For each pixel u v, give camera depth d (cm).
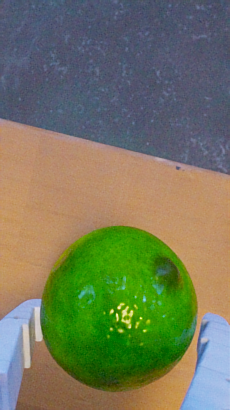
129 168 16.9
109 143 92.6
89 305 10.1
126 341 10.0
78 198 17.0
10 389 10.4
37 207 17.0
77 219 17.0
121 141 92.5
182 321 10.5
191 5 91.6
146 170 16.9
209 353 10.7
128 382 10.7
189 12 91.7
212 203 16.8
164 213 16.9
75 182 17.0
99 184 17.0
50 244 17.0
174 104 92.0
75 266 10.7
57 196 17.0
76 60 92.5
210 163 91.9
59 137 17.0
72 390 17.1
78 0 92.4
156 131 92.2
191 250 16.9
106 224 17.0
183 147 92.1
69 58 92.6
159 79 92.0
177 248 16.9
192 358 16.9
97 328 10.1
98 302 10.1
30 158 17.0
